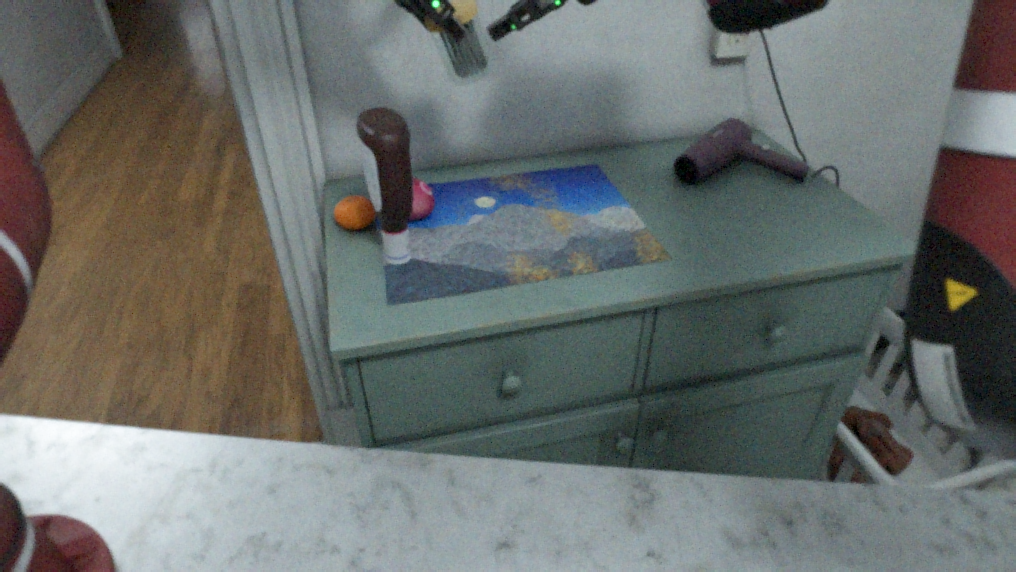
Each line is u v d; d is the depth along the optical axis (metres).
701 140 1.231
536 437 1.075
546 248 1.055
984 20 0.322
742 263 1.015
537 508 0.648
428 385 0.971
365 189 1.228
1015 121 0.308
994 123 0.317
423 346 0.923
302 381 1.961
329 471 0.687
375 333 0.892
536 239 1.077
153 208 2.832
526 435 1.066
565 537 0.622
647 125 1.368
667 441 1.184
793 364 1.164
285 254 1.342
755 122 1.429
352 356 0.879
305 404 1.885
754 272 0.996
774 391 1.163
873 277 1.074
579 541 0.618
